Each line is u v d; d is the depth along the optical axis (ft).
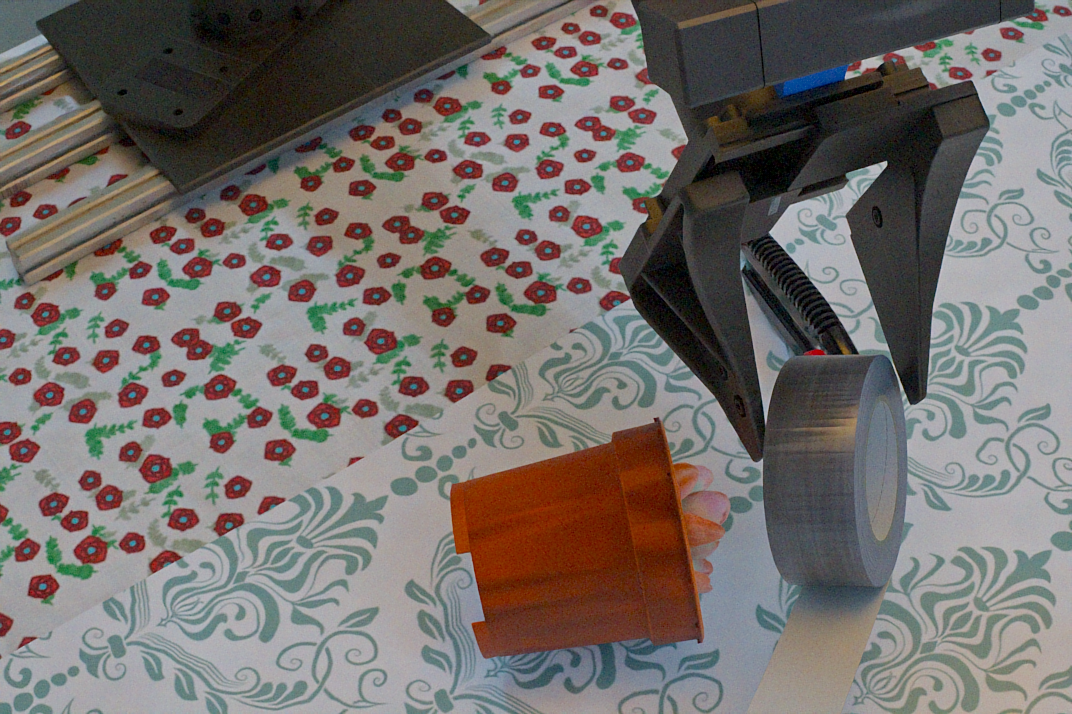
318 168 2.832
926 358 1.931
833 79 1.728
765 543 2.258
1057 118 2.851
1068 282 2.568
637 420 2.418
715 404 2.432
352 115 2.905
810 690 1.802
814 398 1.854
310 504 2.336
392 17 2.978
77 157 2.867
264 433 2.433
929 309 1.901
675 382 2.464
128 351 2.557
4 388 2.515
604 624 2.015
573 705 2.098
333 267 2.664
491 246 2.682
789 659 1.863
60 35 3.002
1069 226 2.659
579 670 2.134
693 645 2.152
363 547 2.282
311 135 2.871
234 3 2.825
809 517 1.831
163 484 2.374
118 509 2.345
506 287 2.617
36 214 2.789
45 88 3.016
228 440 2.426
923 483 2.315
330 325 2.577
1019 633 2.131
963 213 2.685
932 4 1.568
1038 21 3.056
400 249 2.686
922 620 2.159
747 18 1.510
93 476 2.388
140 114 2.773
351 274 2.652
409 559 2.265
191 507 2.343
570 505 2.001
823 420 1.833
